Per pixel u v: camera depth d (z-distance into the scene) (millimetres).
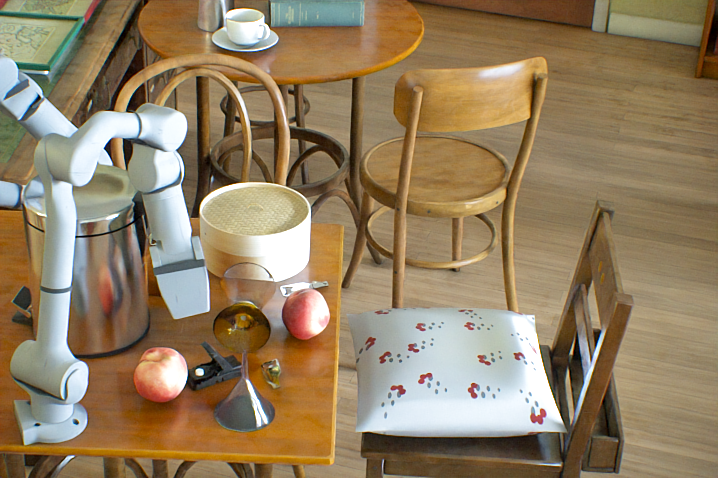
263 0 3880
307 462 2232
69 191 2137
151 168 2276
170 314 2565
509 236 3688
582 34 5746
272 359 2455
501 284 4085
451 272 4132
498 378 2706
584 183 4636
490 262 4188
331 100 5124
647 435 3503
